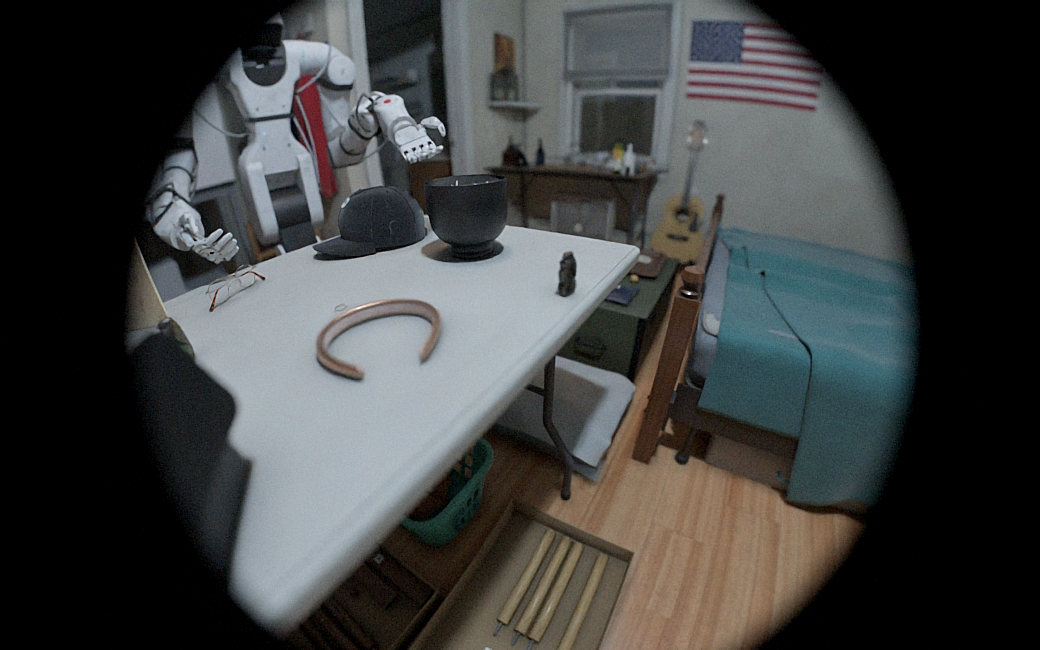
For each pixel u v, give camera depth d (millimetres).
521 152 2327
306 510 217
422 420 299
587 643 639
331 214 1922
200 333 435
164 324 335
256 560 179
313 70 786
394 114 730
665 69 2035
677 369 864
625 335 1316
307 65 755
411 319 460
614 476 1047
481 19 2031
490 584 767
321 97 850
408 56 3089
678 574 765
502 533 889
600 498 981
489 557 829
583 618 671
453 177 682
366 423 295
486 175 681
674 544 838
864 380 646
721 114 2028
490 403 329
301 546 193
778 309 921
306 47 730
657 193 2534
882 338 754
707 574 754
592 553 832
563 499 978
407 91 3310
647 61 2081
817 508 862
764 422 834
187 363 188
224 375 349
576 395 1148
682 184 2401
